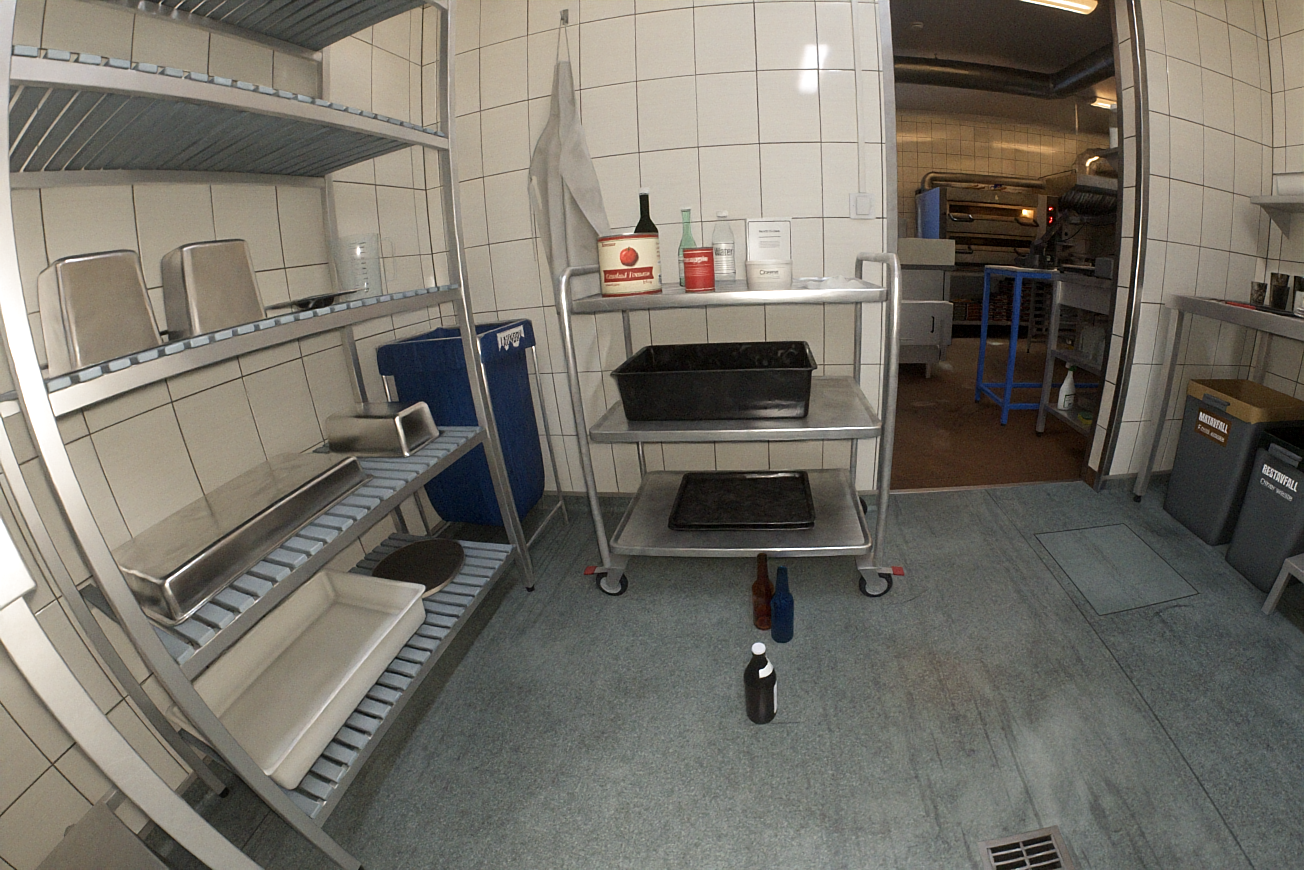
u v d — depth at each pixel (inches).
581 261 57.96
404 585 36.63
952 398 119.86
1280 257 50.25
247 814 19.23
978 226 185.18
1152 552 51.51
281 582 20.31
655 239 43.21
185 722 17.01
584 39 50.54
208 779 18.74
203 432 26.72
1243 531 43.36
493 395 51.14
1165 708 29.91
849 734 34.56
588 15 49.39
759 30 49.82
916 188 216.58
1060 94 129.53
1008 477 76.61
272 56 27.94
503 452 53.32
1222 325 57.69
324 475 28.38
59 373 9.82
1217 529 48.77
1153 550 51.84
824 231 57.99
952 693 37.34
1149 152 50.60
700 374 45.87
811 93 52.33
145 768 6.90
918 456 87.26
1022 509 66.39
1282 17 36.14
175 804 7.44
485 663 41.47
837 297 40.13
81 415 15.48
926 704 36.61
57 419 13.53
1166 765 24.84
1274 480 38.72
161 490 22.15
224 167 25.07
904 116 205.13
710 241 59.03
